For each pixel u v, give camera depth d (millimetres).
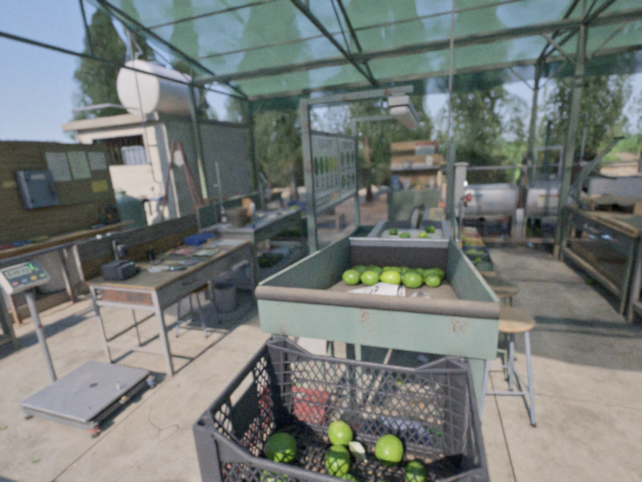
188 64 6191
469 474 540
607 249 4033
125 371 2514
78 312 3940
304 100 1700
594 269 3729
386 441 866
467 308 786
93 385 2360
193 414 2217
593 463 1710
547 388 2252
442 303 807
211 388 2462
